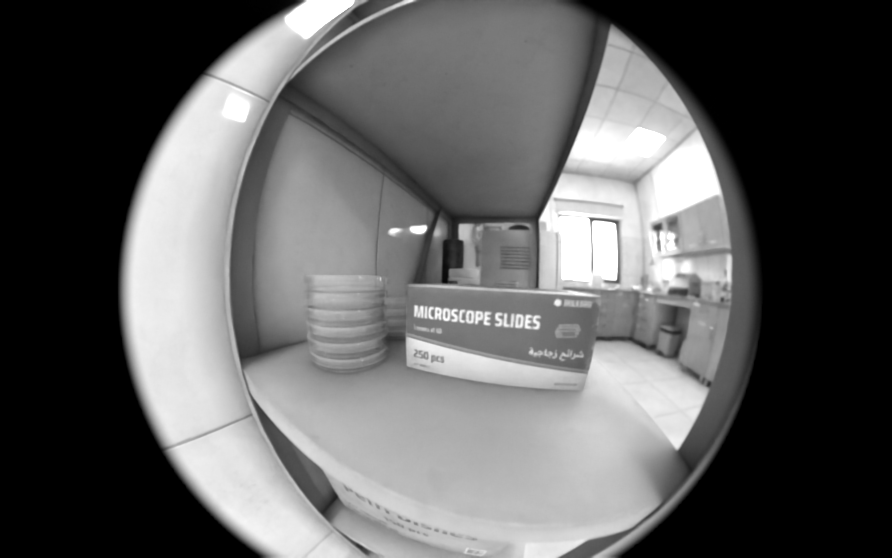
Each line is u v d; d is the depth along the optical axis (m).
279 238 0.181
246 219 0.130
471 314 0.154
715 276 0.733
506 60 0.109
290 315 0.204
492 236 0.800
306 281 0.227
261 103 0.093
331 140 0.219
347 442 0.076
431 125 0.251
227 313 0.113
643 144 1.319
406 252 0.490
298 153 0.175
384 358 0.196
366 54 0.100
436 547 0.126
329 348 0.205
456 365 0.161
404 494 0.050
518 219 0.724
